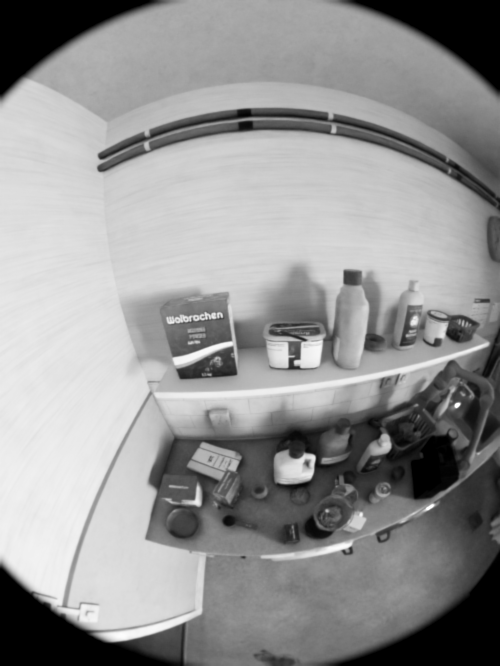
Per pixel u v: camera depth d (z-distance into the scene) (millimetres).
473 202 416
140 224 542
